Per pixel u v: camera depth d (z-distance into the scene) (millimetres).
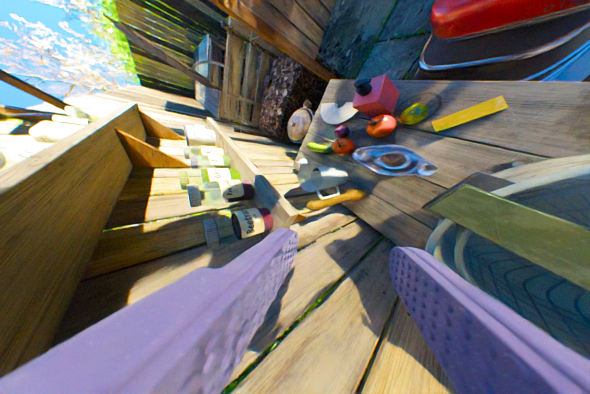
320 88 1272
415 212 415
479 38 345
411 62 946
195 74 1219
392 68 1032
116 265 238
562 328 194
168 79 2985
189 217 364
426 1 853
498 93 280
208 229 214
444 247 261
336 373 201
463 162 328
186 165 553
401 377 217
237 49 1249
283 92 1194
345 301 291
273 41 739
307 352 211
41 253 161
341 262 376
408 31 936
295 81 1118
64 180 206
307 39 815
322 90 1297
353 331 250
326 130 629
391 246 499
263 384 176
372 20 1095
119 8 2189
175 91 3171
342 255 399
